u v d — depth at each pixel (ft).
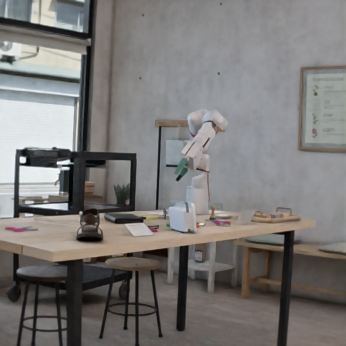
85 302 14.573
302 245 15.322
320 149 15.511
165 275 18.333
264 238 15.366
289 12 16.121
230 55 17.340
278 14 16.337
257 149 16.787
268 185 16.566
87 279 14.108
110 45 20.270
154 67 19.134
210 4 17.774
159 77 19.003
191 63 18.219
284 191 16.254
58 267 10.857
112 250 7.445
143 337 11.975
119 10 20.116
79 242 7.517
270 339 12.077
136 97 19.606
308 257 15.783
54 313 13.394
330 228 15.395
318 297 15.576
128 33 19.847
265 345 11.670
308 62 15.786
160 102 18.975
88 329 12.325
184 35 18.386
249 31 16.932
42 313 13.322
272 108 16.486
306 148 15.765
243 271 15.618
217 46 17.623
